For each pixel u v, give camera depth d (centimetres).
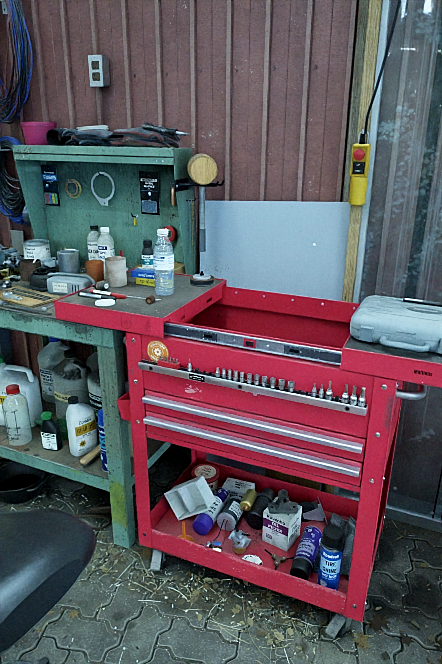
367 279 187.9
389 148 171.1
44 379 233.5
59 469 194.1
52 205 226.4
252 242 197.0
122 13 190.9
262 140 185.4
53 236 233.1
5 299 183.9
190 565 186.7
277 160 187.2
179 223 205.5
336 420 134.8
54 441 199.7
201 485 186.5
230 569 167.7
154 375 154.3
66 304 158.2
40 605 33.4
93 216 220.9
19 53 206.4
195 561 173.1
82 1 197.3
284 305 174.7
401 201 174.8
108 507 210.9
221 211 199.3
